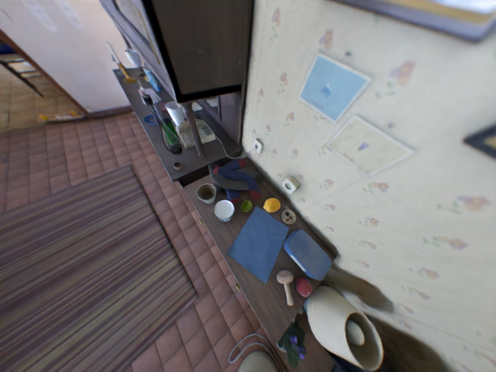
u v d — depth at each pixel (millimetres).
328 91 300
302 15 276
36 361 795
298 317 627
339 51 257
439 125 207
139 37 404
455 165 214
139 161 1637
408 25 187
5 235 1076
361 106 271
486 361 315
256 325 1026
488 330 283
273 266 526
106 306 956
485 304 266
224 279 1147
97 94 1741
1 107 1751
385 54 215
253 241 563
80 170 1463
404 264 359
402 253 349
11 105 1793
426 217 274
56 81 1480
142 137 1846
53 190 1314
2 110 1728
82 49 1431
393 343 563
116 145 1710
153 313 972
